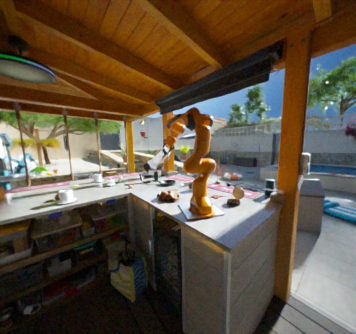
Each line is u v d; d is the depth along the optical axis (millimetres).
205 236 821
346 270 1661
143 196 1477
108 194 1559
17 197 1510
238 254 829
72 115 2993
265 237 1101
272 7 1085
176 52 1629
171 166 2563
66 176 4136
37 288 1205
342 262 1774
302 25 1196
